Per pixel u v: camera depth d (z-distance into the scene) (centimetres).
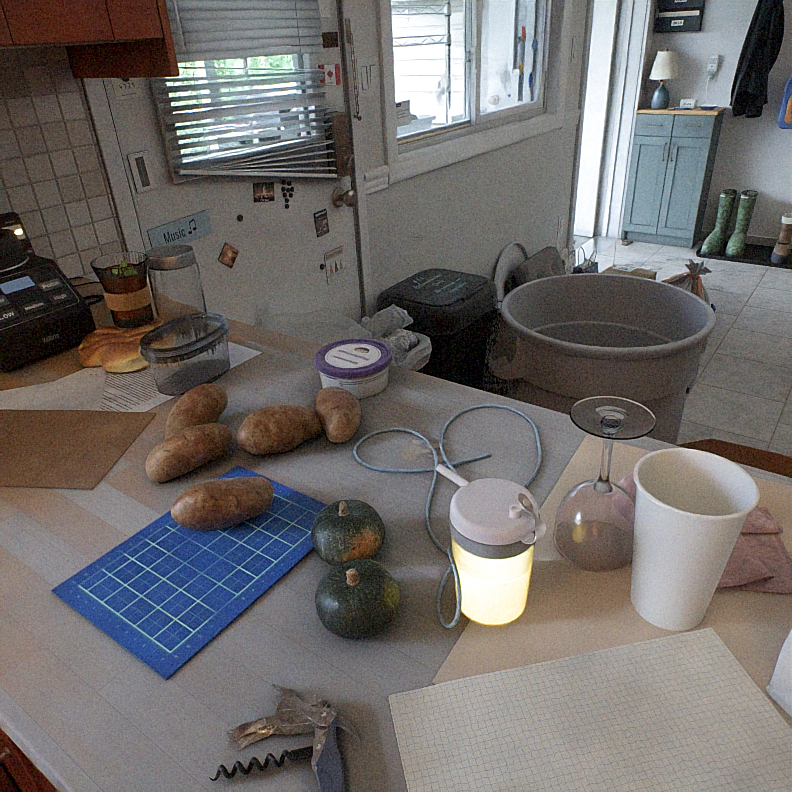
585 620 55.2
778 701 47.2
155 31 111.9
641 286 189.5
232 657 53.9
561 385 160.7
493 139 279.9
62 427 87.7
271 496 68.6
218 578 61.5
